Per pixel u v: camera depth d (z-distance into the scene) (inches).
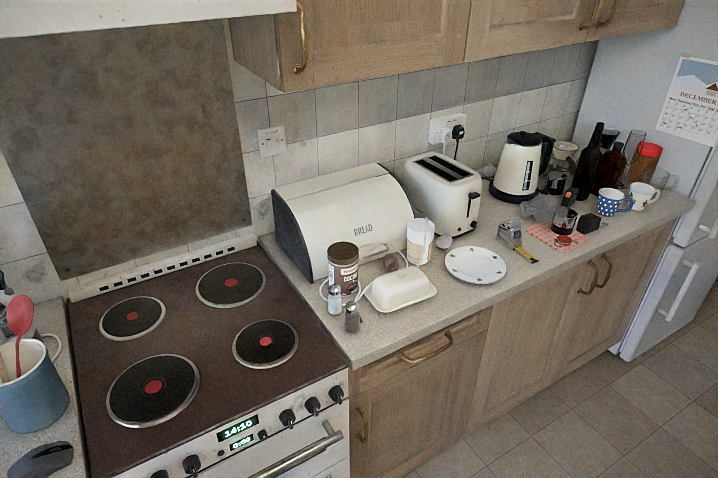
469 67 65.18
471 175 58.26
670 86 67.40
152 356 44.12
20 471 33.73
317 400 43.22
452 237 59.48
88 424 38.43
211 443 39.32
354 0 38.66
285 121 54.74
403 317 48.42
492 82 68.86
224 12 29.64
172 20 28.37
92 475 34.98
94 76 42.58
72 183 46.01
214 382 41.92
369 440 55.97
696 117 65.70
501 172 67.11
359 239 54.13
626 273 71.47
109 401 39.91
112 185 48.06
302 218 52.17
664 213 65.48
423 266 55.42
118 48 42.48
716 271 87.69
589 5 53.17
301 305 50.18
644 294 80.87
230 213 56.77
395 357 49.65
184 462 38.28
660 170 72.04
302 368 43.25
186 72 46.43
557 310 65.06
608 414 80.24
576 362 79.26
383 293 48.40
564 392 83.90
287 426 43.70
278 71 39.04
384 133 63.15
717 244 80.02
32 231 46.42
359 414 51.43
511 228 57.20
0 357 36.64
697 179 68.39
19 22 24.77
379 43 41.83
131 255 52.84
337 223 53.20
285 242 56.65
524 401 82.31
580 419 79.43
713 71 62.39
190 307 49.85
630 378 86.49
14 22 24.66
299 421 44.69
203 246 57.26
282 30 36.78
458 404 63.28
